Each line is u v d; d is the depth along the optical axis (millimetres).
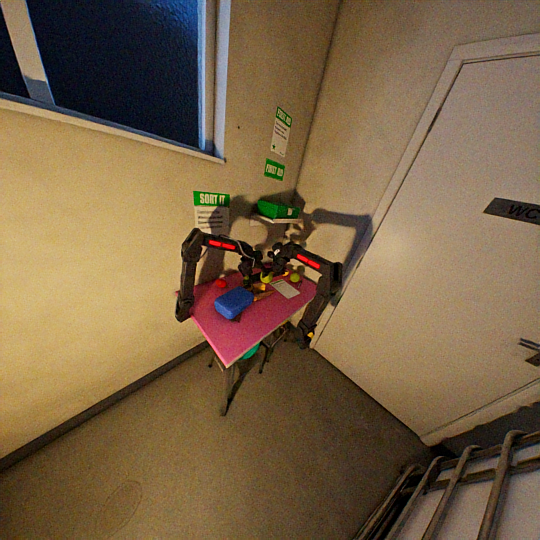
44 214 450
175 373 1158
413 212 834
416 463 971
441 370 920
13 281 462
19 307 495
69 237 510
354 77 845
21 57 357
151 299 823
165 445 842
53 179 434
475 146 641
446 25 597
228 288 1023
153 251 723
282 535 674
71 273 553
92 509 631
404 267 923
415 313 942
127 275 690
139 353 919
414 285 912
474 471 587
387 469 925
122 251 637
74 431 809
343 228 1101
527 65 508
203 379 1162
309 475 851
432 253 824
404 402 1113
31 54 365
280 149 975
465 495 525
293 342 1601
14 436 634
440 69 643
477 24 548
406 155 784
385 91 779
